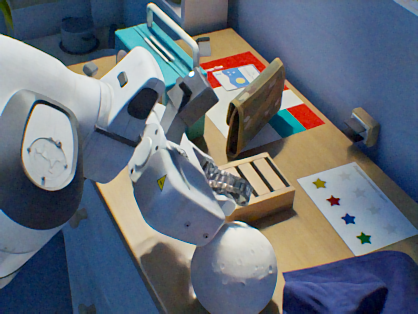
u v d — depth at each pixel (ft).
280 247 2.505
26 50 1.768
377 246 2.530
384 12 2.731
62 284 5.573
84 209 3.209
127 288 2.765
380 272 2.420
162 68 2.842
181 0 3.754
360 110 3.008
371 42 2.853
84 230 3.372
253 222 2.606
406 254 2.427
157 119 2.281
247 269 2.068
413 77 2.664
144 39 3.020
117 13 5.672
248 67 3.549
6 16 5.872
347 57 3.036
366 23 2.854
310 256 2.476
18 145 1.543
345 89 3.110
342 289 2.199
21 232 1.570
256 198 2.572
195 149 2.352
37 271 5.672
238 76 3.469
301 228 2.593
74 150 1.659
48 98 1.702
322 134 3.108
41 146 1.595
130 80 1.898
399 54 2.708
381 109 2.900
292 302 2.233
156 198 1.893
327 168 2.904
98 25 5.638
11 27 5.714
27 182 1.530
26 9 5.321
